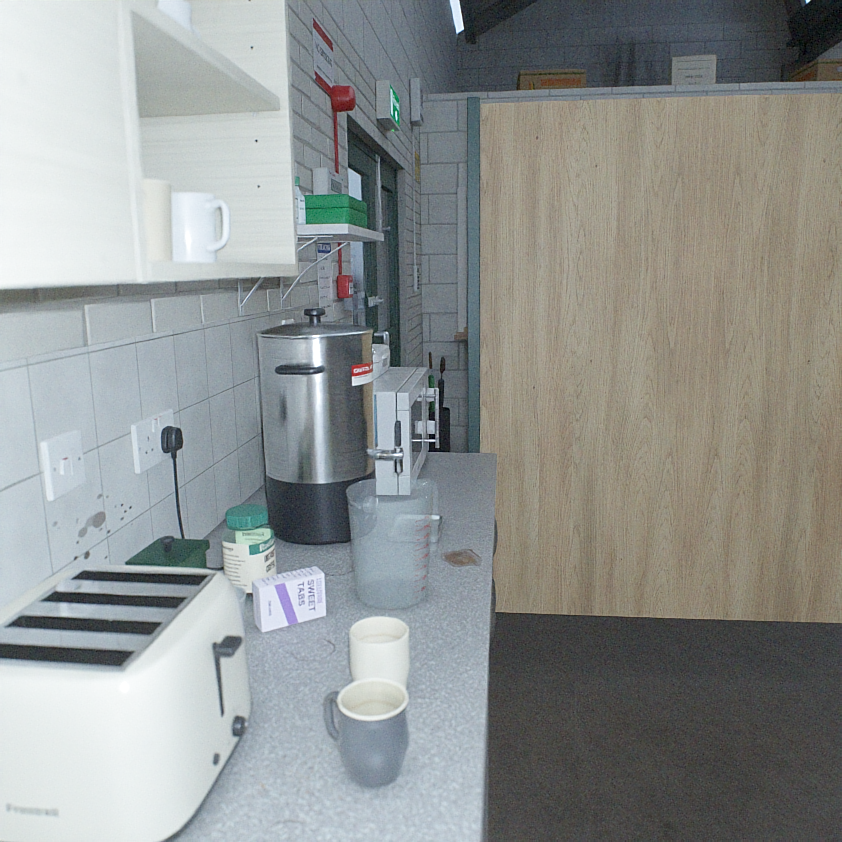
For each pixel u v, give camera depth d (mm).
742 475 2451
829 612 2507
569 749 2266
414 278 5189
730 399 2407
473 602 1249
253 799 785
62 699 671
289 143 1059
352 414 1482
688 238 2325
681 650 2841
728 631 2980
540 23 9560
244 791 797
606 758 2220
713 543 2507
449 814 760
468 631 1149
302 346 1424
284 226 1083
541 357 2453
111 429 1194
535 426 2501
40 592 861
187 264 720
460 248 5630
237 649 794
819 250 2285
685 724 2377
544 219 2365
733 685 2593
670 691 2566
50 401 1030
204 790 766
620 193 2323
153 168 1089
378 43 3710
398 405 1761
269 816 760
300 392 1443
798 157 2240
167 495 1398
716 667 2713
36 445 999
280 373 1397
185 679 733
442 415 5195
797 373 2366
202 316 1578
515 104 2307
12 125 458
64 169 514
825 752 2216
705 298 2354
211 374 1606
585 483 2519
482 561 1424
